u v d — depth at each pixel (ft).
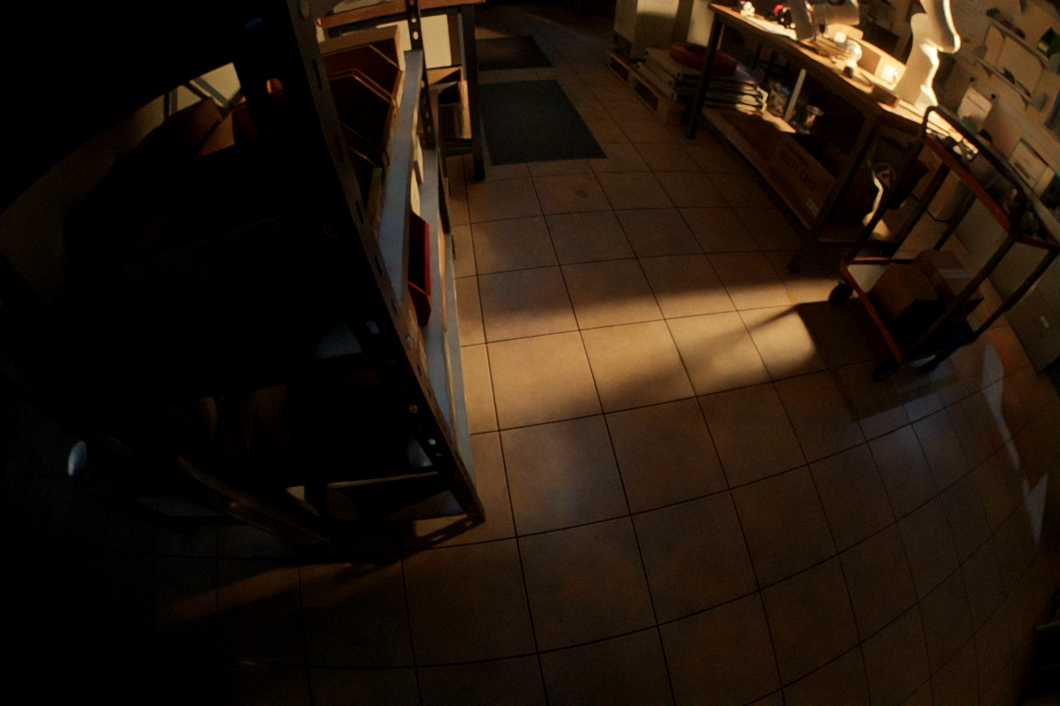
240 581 2.910
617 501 3.453
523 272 4.820
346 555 3.145
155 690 2.116
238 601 2.808
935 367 4.229
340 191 0.697
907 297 3.418
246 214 1.304
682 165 6.259
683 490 3.495
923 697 2.080
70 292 0.864
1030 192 3.666
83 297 0.938
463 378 3.669
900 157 5.376
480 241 5.103
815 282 4.924
